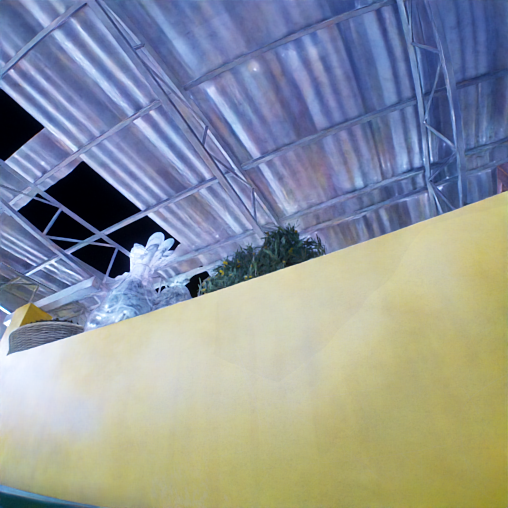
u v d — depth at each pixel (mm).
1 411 699
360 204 4342
